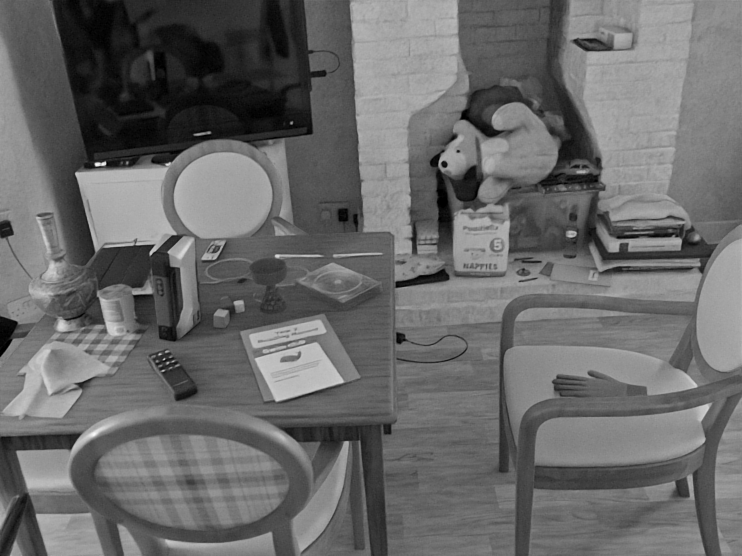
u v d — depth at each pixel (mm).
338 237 2237
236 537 1437
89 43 2689
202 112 2902
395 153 3222
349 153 3533
